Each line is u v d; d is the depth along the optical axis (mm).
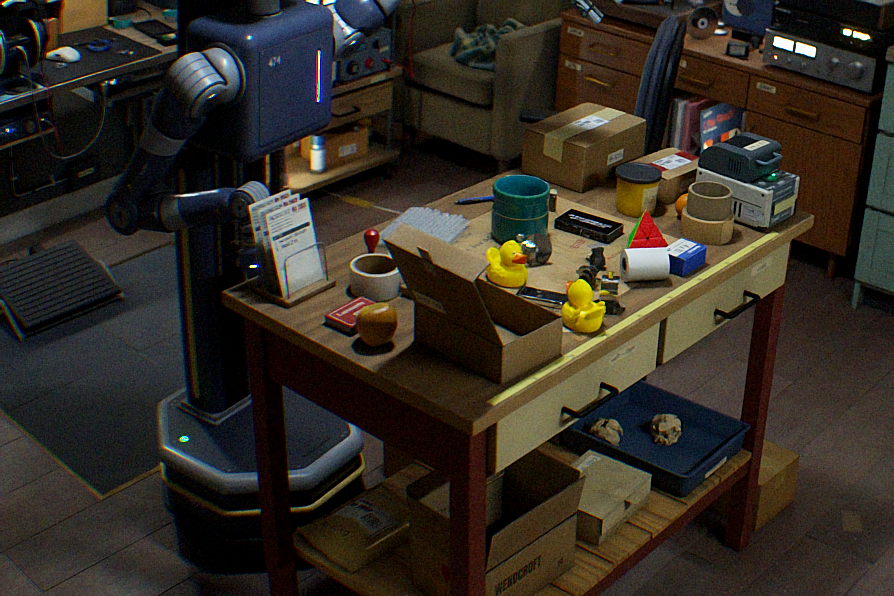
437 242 2120
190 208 2512
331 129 4772
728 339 4239
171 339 3723
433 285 2148
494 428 2159
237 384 2998
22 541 2737
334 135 4768
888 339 4370
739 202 2878
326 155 4744
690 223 2775
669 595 3061
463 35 5023
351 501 2732
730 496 3215
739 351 4178
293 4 2711
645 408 3245
